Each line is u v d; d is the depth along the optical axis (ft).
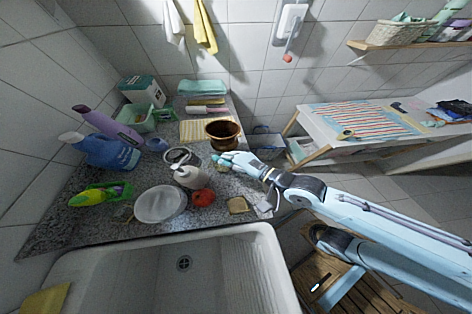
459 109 2.381
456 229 3.325
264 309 0.933
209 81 2.073
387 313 1.818
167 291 1.447
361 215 0.618
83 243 0.987
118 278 1.072
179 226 1.059
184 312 1.352
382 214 0.580
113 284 1.023
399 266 0.946
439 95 3.030
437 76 2.863
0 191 0.772
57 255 0.958
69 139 0.900
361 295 1.927
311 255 1.993
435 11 1.737
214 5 1.432
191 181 0.955
